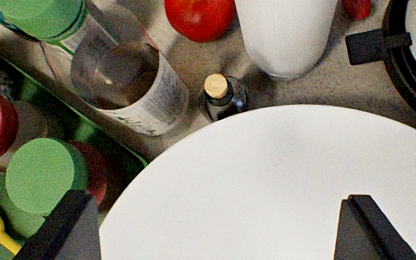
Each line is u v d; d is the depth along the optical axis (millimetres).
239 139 269
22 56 422
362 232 96
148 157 376
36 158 295
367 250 93
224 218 261
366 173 252
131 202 273
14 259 95
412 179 246
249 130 269
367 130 255
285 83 367
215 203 264
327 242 247
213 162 270
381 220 98
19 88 412
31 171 293
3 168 358
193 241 262
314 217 252
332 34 369
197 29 343
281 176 260
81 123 392
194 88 381
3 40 430
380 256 86
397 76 333
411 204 244
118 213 272
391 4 341
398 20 344
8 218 385
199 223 263
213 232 261
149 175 274
